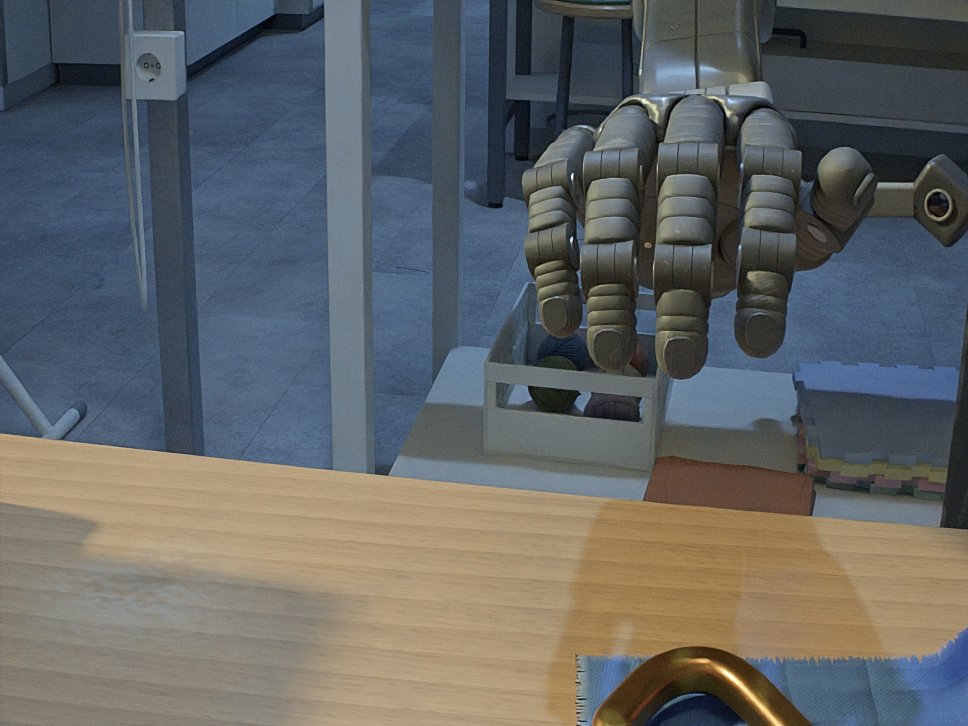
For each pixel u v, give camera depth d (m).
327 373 2.786
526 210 3.723
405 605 0.457
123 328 2.975
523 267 3.337
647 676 0.395
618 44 3.790
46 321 3.005
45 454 0.545
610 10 3.456
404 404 2.666
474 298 3.155
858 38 3.939
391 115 4.598
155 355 2.851
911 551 0.489
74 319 3.017
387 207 3.730
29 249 3.418
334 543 0.491
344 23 1.645
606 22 4.051
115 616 0.446
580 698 0.412
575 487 1.969
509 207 3.744
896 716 0.402
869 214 0.570
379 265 3.336
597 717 0.380
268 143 4.284
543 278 0.413
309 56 5.409
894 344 2.959
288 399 2.677
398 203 3.762
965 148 3.978
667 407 2.191
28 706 0.402
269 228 3.568
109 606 0.451
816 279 3.301
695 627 0.447
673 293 0.379
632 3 0.894
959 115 3.685
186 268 2.225
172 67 2.072
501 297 3.162
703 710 0.406
